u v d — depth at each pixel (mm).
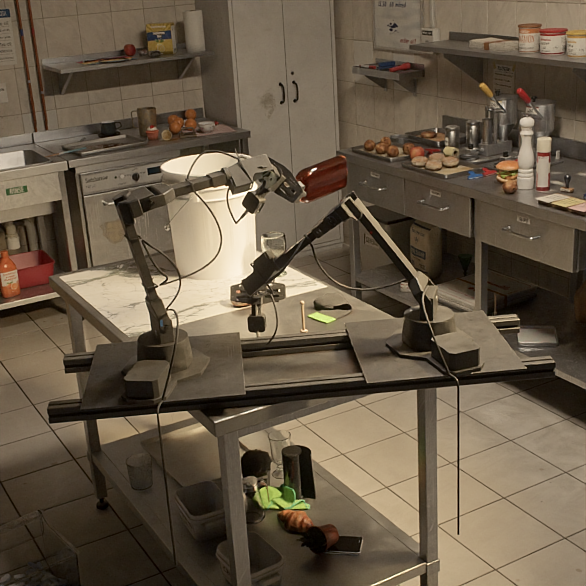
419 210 4431
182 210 3087
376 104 5733
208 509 3075
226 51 5623
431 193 4323
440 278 4972
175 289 3085
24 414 4334
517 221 3869
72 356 2535
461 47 4651
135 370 2275
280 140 5886
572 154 4423
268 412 2290
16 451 4019
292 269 3201
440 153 4482
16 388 4598
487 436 3900
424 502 2700
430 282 2443
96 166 5161
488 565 3118
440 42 4902
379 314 2784
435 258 4925
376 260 5453
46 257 5502
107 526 3458
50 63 5512
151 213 5389
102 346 2563
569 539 3222
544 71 4493
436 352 2326
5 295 5199
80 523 3487
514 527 3305
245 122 5735
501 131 4535
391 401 4239
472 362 2281
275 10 5633
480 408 4128
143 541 3358
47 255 5484
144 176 5308
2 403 4454
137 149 5238
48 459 3939
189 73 5959
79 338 3331
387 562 2772
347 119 6043
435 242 4908
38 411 4359
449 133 4665
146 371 2266
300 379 2315
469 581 3051
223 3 5520
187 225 3099
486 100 4885
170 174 3067
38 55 5478
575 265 3664
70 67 5281
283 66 5758
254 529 2966
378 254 5417
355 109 5940
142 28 5735
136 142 5406
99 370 2419
